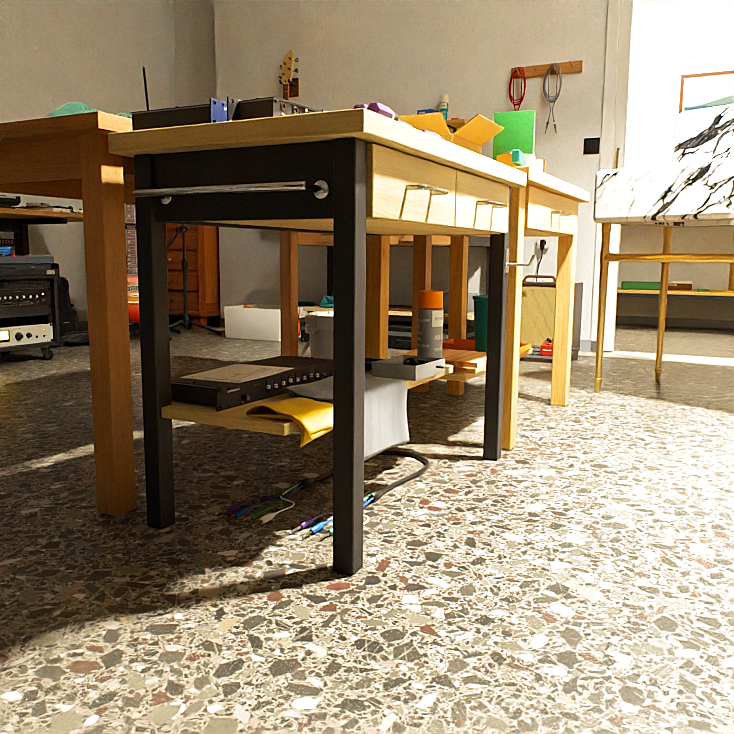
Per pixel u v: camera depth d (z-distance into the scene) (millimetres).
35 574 1183
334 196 1115
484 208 1611
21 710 829
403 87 4440
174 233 5208
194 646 970
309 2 4666
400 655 953
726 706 849
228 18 4970
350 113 1052
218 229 5286
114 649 960
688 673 917
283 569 1213
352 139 1089
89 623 1027
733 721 821
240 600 1102
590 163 3987
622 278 5898
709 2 5364
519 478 1729
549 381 3108
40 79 4525
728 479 1735
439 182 1369
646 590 1147
